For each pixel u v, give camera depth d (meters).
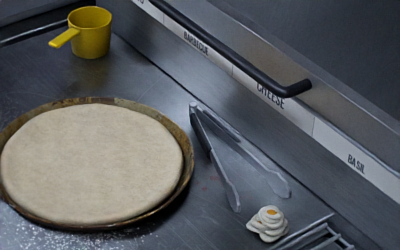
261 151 1.451
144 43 1.589
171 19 1.489
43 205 1.271
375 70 1.218
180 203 1.307
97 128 1.415
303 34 1.289
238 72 1.385
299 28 1.299
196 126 1.413
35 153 1.362
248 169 1.371
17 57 1.587
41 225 1.260
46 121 1.423
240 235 1.260
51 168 1.336
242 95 1.398
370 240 1.259
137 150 1.377
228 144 1.404
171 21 1.491
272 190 1.336
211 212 1.294
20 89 1.512
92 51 1.579
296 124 1.310
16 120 1.415
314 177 1.319
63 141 1.388
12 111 1.464
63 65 1.572
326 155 1.278
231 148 1.409
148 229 1.263
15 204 1.288
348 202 1.273
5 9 1.707
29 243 1.232
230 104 1.434
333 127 1.246
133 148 1.381
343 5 1.327
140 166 1.347
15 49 1.607
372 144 1.191
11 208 1.285
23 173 1.326
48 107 1.451
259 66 1.338
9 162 1.339
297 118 1.303
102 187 1.308
